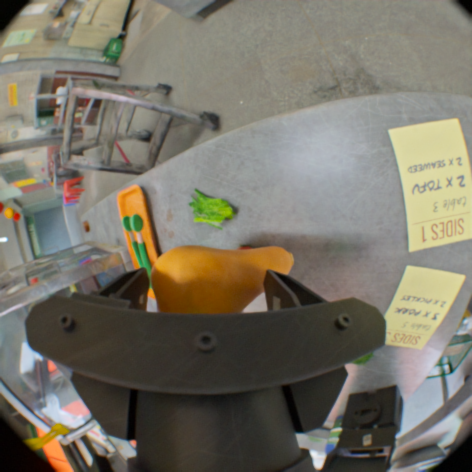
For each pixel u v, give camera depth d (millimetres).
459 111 57
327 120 130
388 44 362
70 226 7713
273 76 710
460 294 86
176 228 274
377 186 123
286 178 165
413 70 356
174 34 912
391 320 133
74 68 935
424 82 350
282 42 615
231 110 883
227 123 918
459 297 86
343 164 134
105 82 584
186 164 229
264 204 184
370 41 404
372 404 125
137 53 1208
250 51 713
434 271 103
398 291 125
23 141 1504
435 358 100
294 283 102
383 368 144
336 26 447
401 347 129
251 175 183
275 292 99
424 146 90
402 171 106
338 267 158
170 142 1196
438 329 101
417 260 114
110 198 422
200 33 808
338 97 599
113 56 1342
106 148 724
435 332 103
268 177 174
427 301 109
